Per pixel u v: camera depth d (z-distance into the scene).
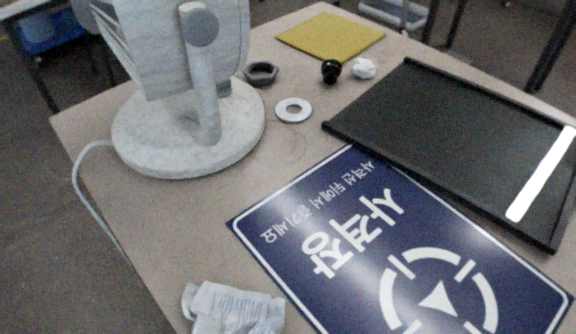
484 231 0.354
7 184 1.347
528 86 1.437
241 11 0.275
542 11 2.420
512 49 2.004
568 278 0.314
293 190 0.397
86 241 1.166
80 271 1.089
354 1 2.449
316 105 0.504
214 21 0.239
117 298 1.030
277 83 0.544
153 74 0.284
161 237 0.360
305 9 0.727
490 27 2.199
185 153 0.400
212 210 0.382
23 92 1.798
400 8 2.327
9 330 0.949
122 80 1.831
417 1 2.467
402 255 0.339
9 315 0.981
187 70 0.300
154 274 0.332
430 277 0.322
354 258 0.338
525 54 1.967
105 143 0.429
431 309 0.302
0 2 1.084
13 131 1.576
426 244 0.346
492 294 0.308
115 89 0.544
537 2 2.538
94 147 0.454
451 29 1.918
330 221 0.367
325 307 0.306
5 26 1.131
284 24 0.681
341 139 0.455
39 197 1.299
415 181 0.402
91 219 1.228
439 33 2.126
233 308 0.306
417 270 0.328
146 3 0.236
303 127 0.472
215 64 0.314
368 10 2.280
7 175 1.381
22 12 1.150
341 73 0.559
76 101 1.718
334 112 0.493
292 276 0.327
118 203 0.391
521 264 0.326
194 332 0.268
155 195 0.398
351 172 0.413
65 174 1.379
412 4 2.316
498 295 0.307
